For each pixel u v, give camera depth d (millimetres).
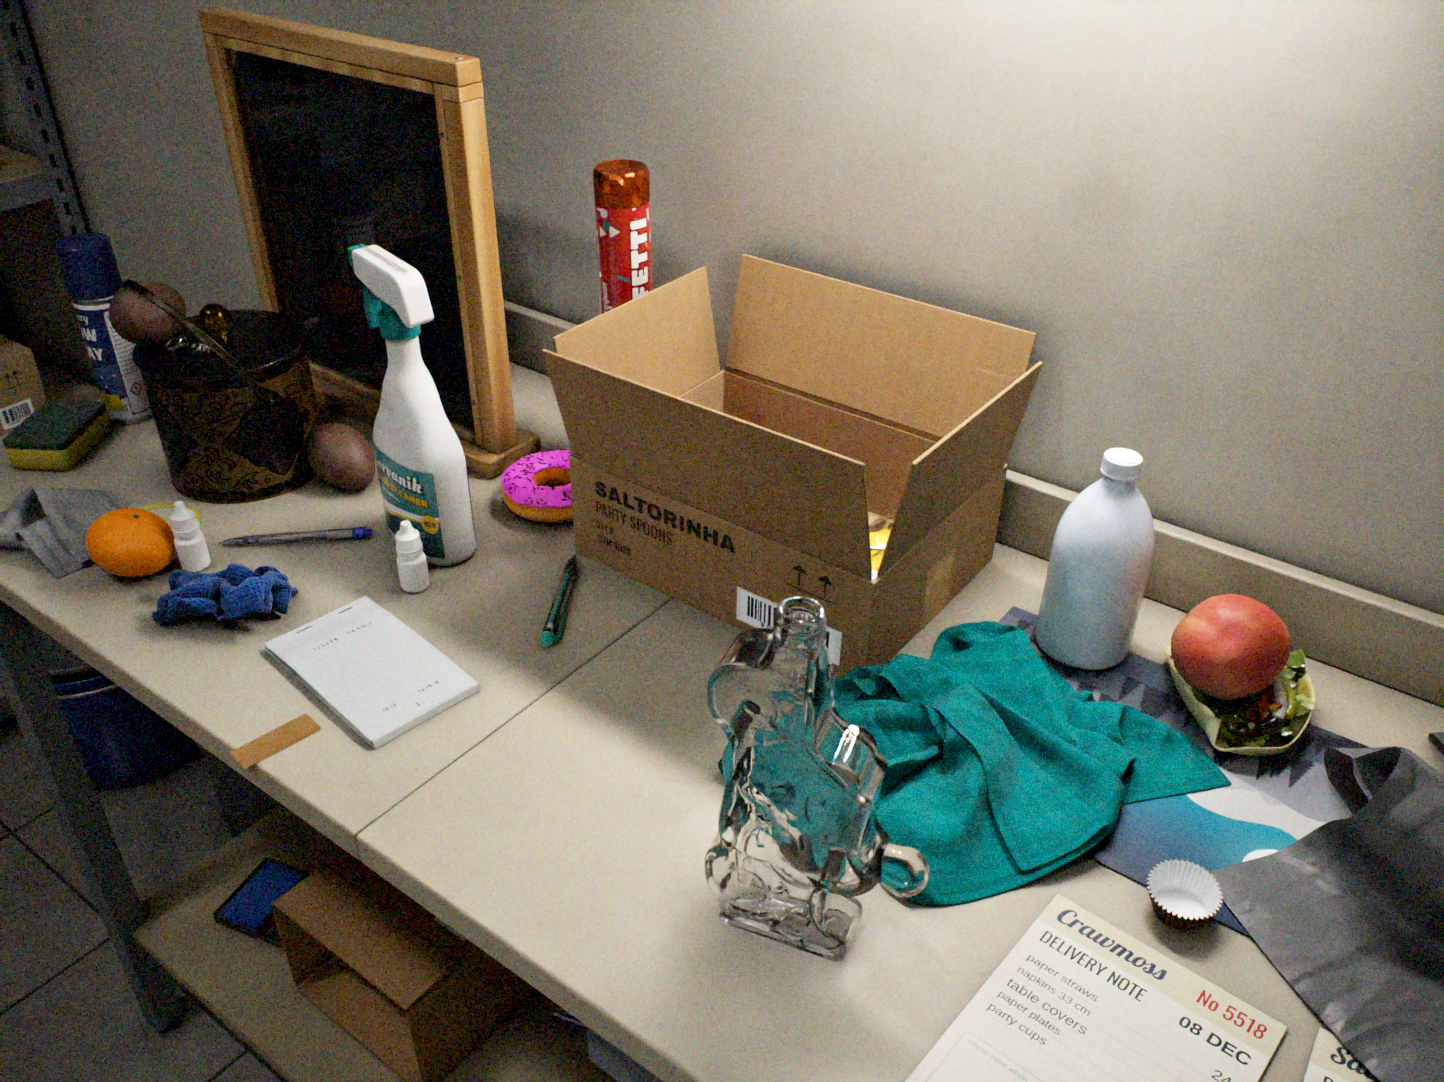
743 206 1150
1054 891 782
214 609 995
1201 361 945
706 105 1124
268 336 1152
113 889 1537
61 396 2186
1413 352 849
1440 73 767
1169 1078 670
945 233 1032
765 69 1068
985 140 972
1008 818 811
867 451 1125
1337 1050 684
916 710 878
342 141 1176
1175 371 962
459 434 1238
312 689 941
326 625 1002
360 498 1181
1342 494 924
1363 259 842
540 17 1198
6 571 1076
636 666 970
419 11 1297
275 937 1573
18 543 1096
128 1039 1696
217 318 1132
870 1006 711
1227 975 729
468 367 1178
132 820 2039
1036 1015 703
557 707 929
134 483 1203
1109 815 810
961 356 1038
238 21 1155
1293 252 868
